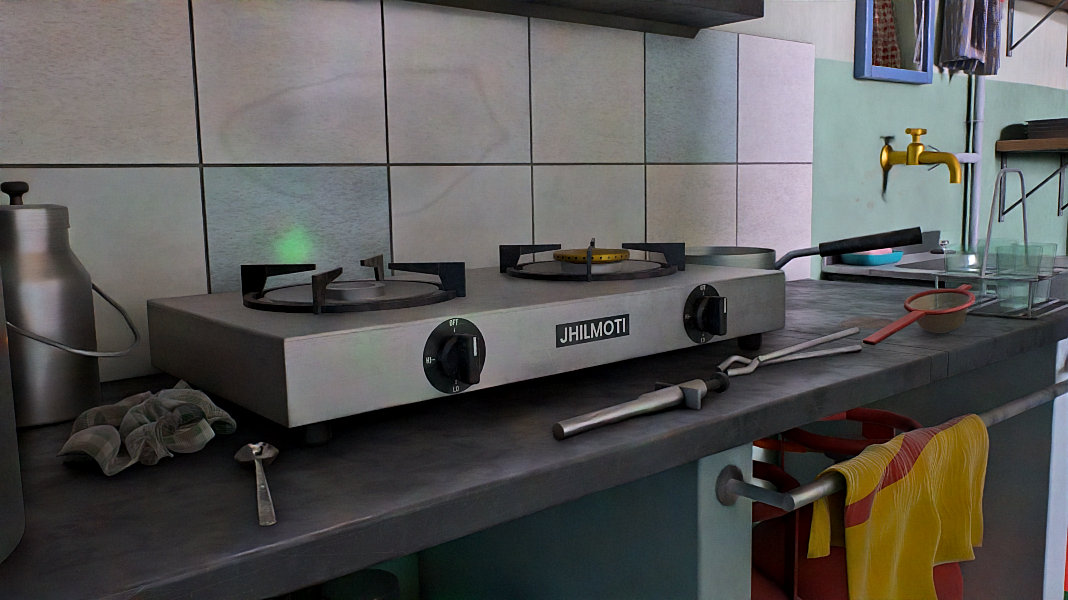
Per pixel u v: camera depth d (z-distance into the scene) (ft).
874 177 5.798
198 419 2.106
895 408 4.746
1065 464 4.279
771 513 3.251
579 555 2.923
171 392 2.158
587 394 2.586
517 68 3.820
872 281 5.289
